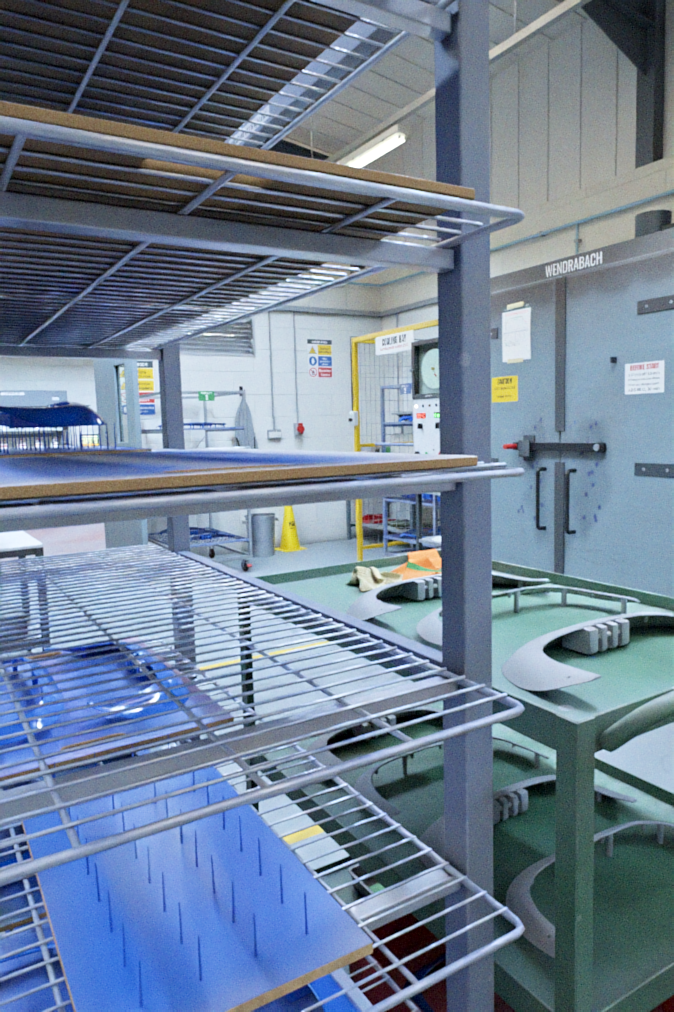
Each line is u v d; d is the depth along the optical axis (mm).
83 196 557
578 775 778
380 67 6321
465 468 637
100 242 688
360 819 1312
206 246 595
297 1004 865
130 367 5581
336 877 1731
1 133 427
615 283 3349
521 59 5997
